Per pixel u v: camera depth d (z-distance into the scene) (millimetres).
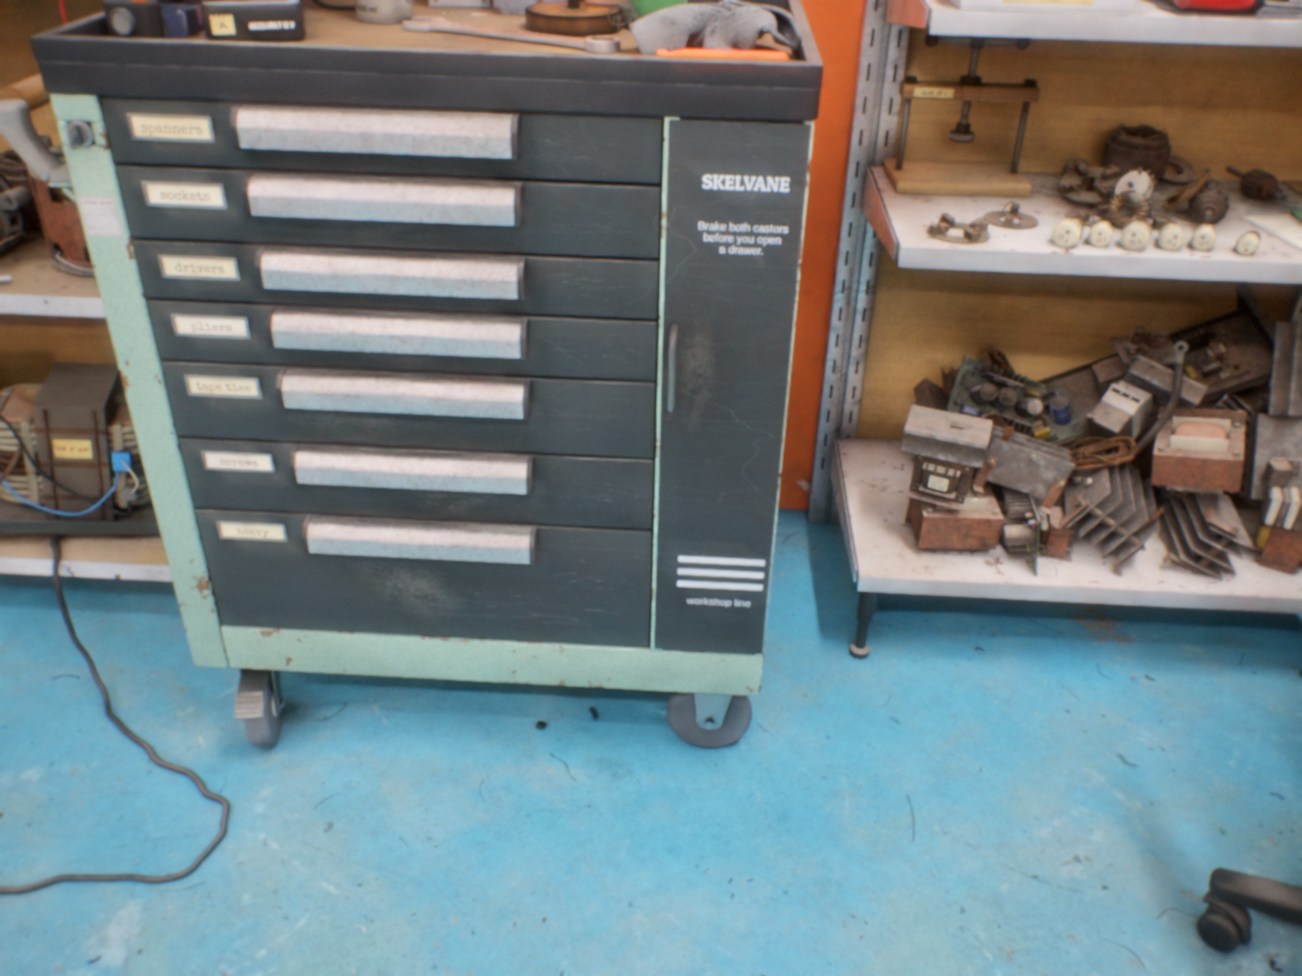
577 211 1183
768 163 1143
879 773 1618
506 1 1397
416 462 1335
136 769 1591
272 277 1212
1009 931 1397
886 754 1650
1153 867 1486
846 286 1917
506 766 1613
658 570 1419
